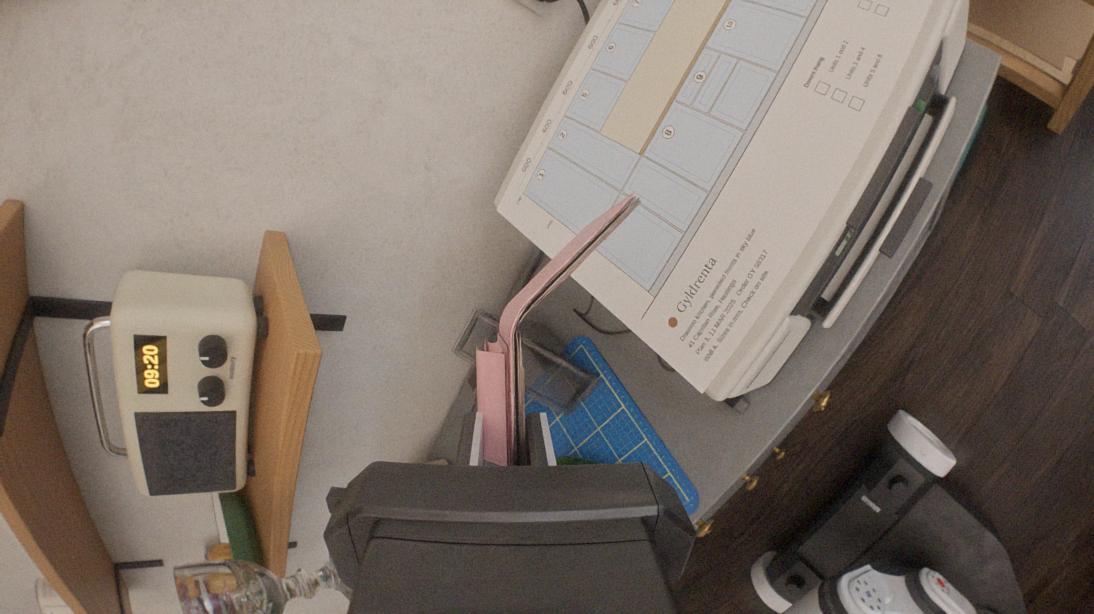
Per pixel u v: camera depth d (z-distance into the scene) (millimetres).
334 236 466
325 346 543
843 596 480
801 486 1058
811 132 271
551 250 426
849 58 249
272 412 344
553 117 437
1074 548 493
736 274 306
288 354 303
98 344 315
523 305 179
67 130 205
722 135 317
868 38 237
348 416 644
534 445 171
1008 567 536
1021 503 640
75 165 226
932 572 603
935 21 202
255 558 418
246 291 358
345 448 681
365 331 574
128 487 412
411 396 712
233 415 353
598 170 395
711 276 319
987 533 595
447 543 105
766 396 423
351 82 376
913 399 887
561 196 422
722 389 308
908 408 893
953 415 810
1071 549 499
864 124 245
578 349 586
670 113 348
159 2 211
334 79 363
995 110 735
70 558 241
